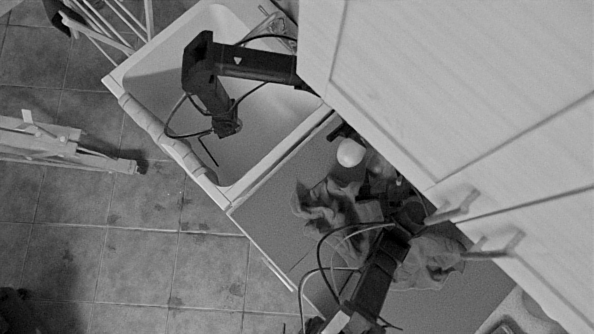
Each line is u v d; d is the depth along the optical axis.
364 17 0.460
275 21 1.311
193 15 1.357
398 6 0.403
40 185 2.088
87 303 1.963
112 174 2.106
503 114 0.399
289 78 0.844
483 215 0.581
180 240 2.037
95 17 2.306
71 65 2.239
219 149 1.584
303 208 1.131
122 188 2.091
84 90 2.207
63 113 2.176
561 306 0.591
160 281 1.991
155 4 2.332
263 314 1.965
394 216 0.944
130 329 1.940
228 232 2.050
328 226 1.089
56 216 2.054
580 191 0.387
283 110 1.617
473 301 1.116
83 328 1.938
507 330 1.107
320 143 1.210
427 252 1.027
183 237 2.040
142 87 1.424
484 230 0.602
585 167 0.356
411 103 0.516
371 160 1.040
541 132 0.366
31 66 2.233
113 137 2.151
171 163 2.125
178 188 2.096
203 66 0.772
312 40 0.583
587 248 0.440
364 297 0.741
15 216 2.051
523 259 0.592
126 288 1.982
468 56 0.378
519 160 0.419
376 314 0.715
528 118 0.377
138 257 2.015
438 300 1.115
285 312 1.968
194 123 1.606
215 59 0.786
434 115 0.495
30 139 1.650
